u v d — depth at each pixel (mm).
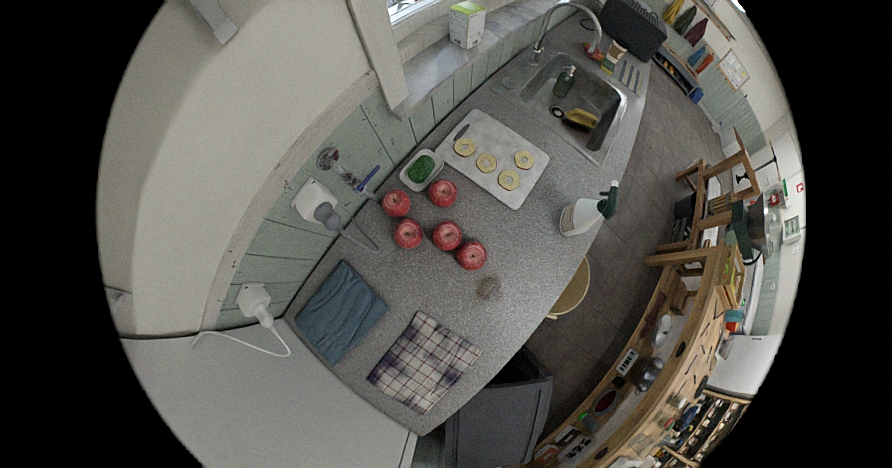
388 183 645
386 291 577
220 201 216
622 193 1563
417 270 589
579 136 867
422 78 466
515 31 529
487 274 585
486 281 581
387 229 615
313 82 256
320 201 382
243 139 208
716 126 1686
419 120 598
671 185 1579
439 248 556
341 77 294
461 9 384
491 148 656
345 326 534
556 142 671
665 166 1627
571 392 1208
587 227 494
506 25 523
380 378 508
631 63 806
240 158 219
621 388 980
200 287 214
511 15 541
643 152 1657
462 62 477
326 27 201
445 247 540
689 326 611
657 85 1928
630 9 579
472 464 631
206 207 192
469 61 483
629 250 1454
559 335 1335
